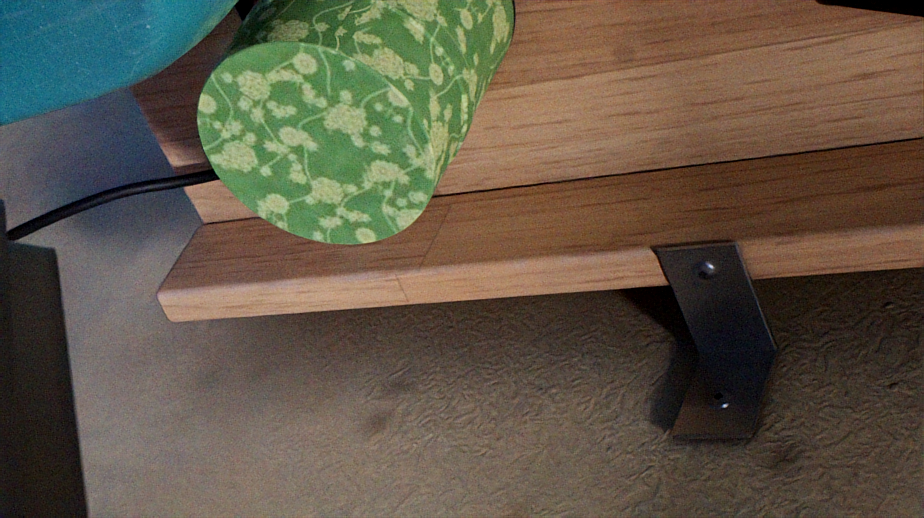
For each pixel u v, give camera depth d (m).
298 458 0.640
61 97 0.431
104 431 0.713
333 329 0.693
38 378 0.050
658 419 0.569
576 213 0.598
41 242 0.870
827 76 0.547
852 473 0.516
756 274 0.551
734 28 0.550
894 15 0.525
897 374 0.538
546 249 0.590
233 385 0.695
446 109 0.535
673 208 0.575
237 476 0.648
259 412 0.673
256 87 0.542
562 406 0.595
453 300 0.617
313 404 0.661
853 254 0.531
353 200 0.555
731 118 0.572
